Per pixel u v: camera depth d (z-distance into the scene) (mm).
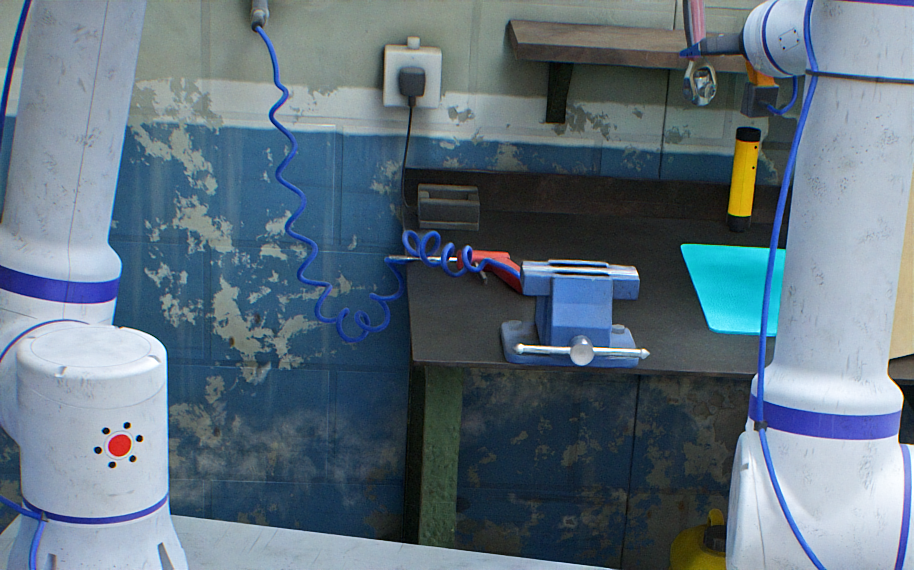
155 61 2997
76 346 2153
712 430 3357
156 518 2211
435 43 3027
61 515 2159
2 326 2243
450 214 3000
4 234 2240
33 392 2111
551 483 3370
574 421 3324
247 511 3335
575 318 2444
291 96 3040
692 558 3071
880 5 1921
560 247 2977
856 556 2059
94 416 2108
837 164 1969
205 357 3209
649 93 3094
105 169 2228
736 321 2718
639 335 2648
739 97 3111
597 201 3139
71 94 2172
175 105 3028
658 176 3156
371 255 3163
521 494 3373
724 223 3164
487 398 3290
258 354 3216
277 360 3224
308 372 3238
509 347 2524
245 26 2987
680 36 3008
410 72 2974
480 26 3023
